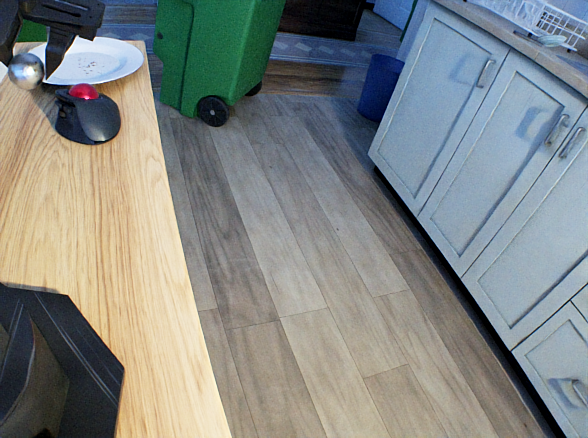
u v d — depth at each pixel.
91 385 0.255
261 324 1.193
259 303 1.247
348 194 1.777
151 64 2.298
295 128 2.094
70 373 0.257
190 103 1.872
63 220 0.367
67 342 0.273
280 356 1.129
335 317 1.276
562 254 1.013
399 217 1.745
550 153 1.015
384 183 1.905
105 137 0.463
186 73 1.772
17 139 0.436
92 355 0.272
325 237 1.539
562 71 0.920
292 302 1.280
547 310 1.060
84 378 0.257
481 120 1.237
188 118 1.931
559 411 1.016
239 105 2.142
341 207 1.697
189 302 0.339
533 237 1.103
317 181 1.792
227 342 1.121
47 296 0.295
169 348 0.303
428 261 1.579
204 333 1.124
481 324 1.393
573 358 0.984
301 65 2.799
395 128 1.673
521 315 1.158
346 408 1.053
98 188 0.410
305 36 3.354
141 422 0.255
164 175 0.452
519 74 1.079
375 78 2.208
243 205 1.561
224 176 1.664
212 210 1.500
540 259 1.084
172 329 0.316
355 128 2.261
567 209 0.989
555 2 1.416
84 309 0.306
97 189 0.409
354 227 1.622
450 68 1.338
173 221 0.403
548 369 1.063
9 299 0.211
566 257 1.001
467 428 1.072
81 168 0.426
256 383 1.050
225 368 1.061
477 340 1.333
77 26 0.335
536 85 1.031
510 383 1.222
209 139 1.837
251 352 1.116
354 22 3.474
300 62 2.841
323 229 1.569
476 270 1.321
